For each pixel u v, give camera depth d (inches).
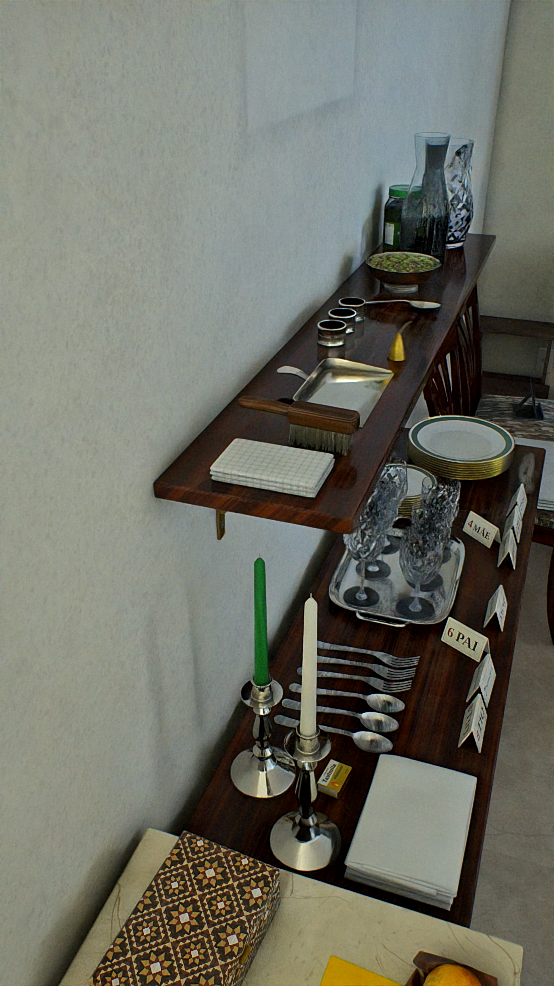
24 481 28.13
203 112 36.12
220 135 38.18
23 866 32.58
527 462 84.66
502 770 90.27
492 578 67.87
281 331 51.55
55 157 26.66
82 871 37.76
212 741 52.62
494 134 143.83
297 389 46.48
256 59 40.59
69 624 32.73
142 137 31.59
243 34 38.65
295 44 45.27
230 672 53.70
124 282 32.19
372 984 36.18
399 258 61.80
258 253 45.42
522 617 112.42
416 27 72.46
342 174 58.41
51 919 35.66
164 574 40.79
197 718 49.13
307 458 37.99
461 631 60.13
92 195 29.05
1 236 24.82
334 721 54.55
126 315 32.79
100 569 34.39
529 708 98.10
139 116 31.12
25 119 24.93
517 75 138.28
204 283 39.33
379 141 66.92
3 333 25.70
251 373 47.68
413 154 80.73
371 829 45.85
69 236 28.16
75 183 27.95
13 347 26.29
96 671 35.65
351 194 61.60
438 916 43.01
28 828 32.44
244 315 45.03
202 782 52.13
